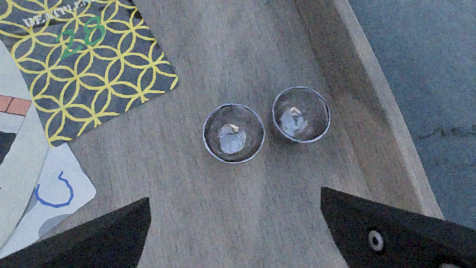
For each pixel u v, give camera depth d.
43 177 0.272
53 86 0.300
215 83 0.327
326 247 0.285
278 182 0.299
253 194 0.293
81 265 0.057
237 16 0.358
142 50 0.327
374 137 0.276
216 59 0.336
